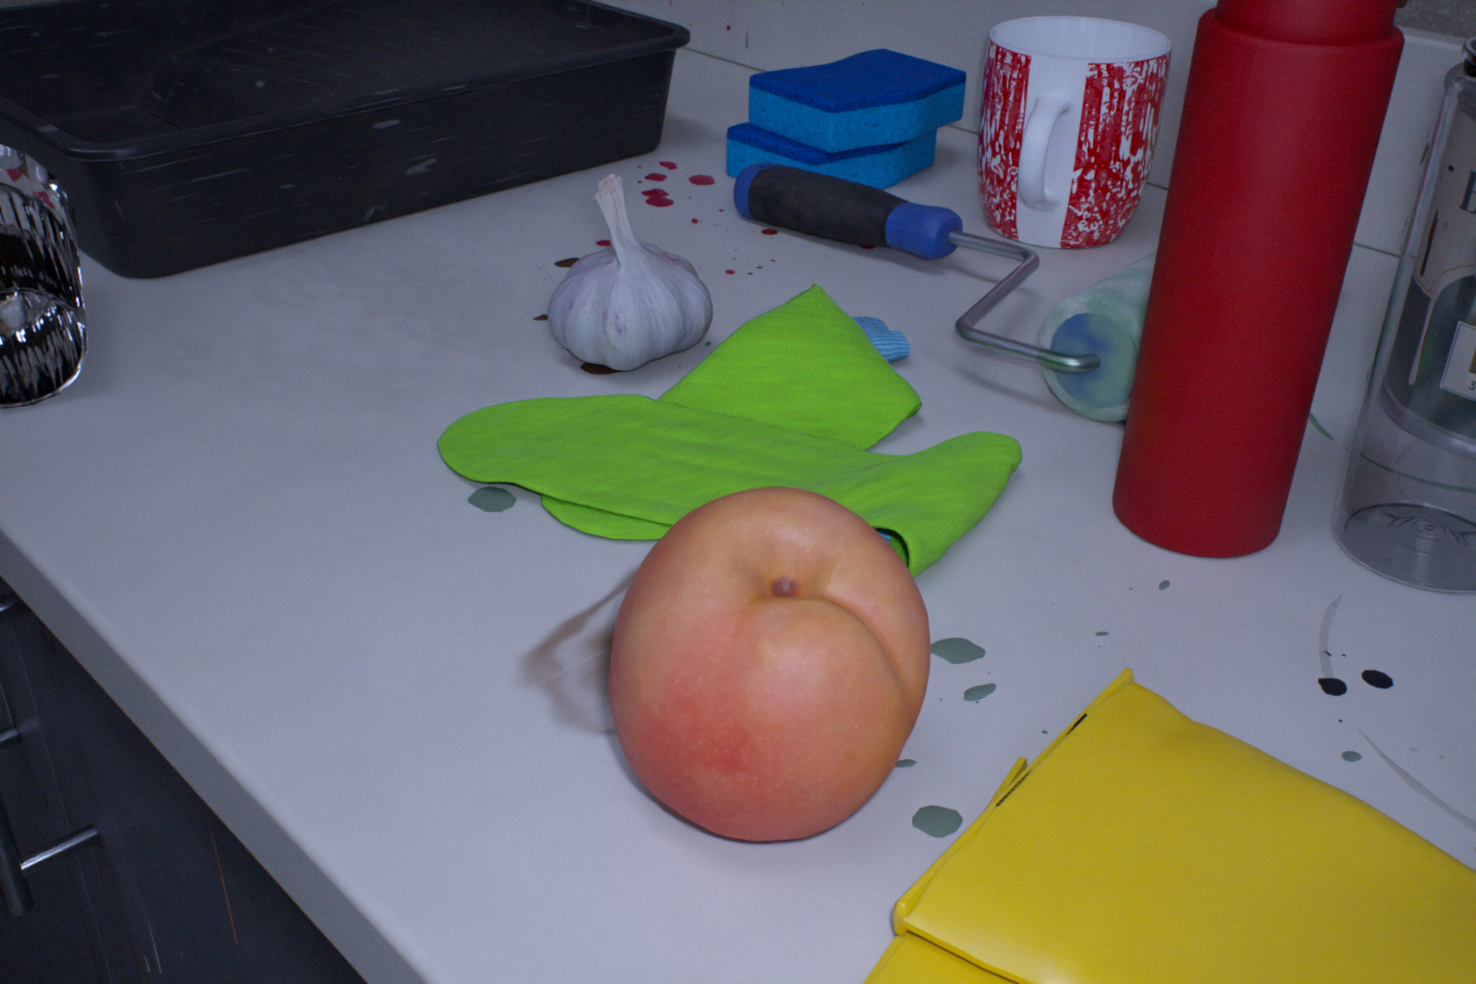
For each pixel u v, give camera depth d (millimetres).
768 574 339
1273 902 326
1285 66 394
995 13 826
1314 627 441
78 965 820
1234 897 326
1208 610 447
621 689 338
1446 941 315
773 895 343
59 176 650
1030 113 673
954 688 412
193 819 533
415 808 366
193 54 869
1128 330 527
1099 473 519
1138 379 468
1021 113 675
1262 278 423
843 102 731
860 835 361
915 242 665
